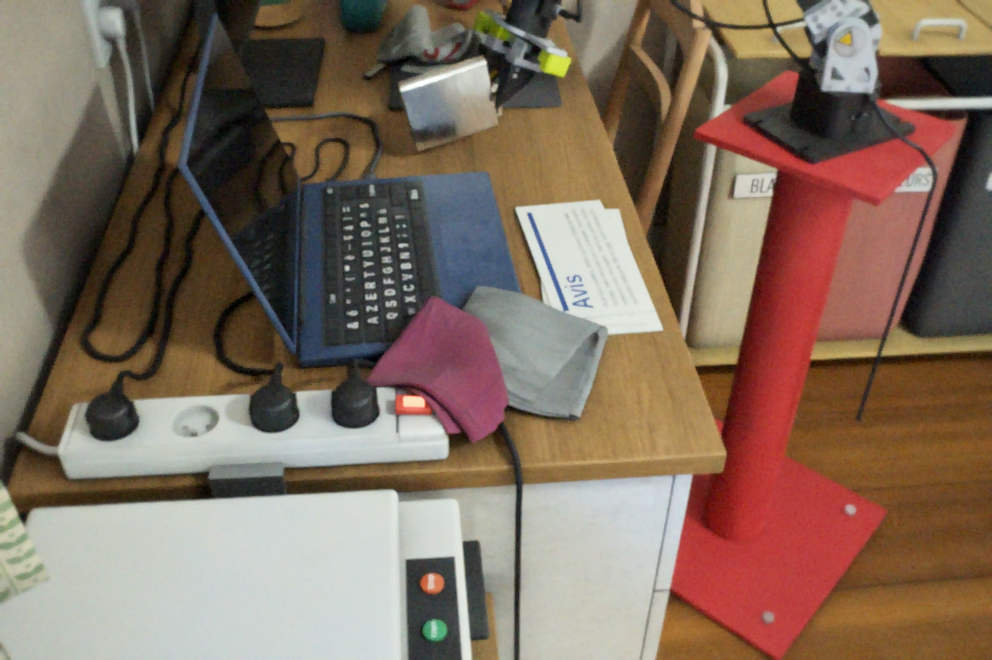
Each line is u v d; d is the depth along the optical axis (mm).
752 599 1580
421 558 734
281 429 800
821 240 1290
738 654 1516
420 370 869
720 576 1616
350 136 1270
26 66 936
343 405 794
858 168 1162
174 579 694
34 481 803
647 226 1589
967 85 1925
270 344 942
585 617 979
